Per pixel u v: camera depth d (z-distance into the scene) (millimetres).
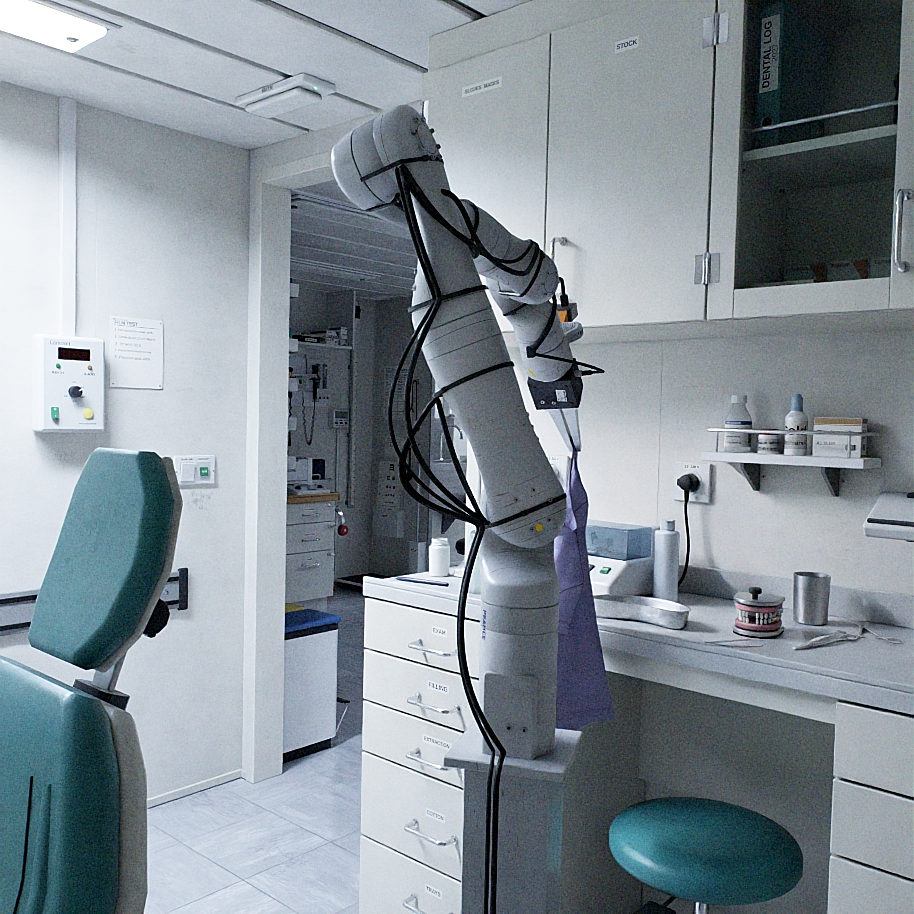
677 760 1965
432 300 983
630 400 2072
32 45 2182
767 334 1828
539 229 1851
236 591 3057
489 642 1042
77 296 2604
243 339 3032
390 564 6767
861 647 1514
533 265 1183
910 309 1406
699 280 1618
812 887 1814
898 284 1399
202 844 2615
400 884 1940
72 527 926
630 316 1713
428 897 1885
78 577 886
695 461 1968
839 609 1749
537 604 1026
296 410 6328
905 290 1392
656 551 1839
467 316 989
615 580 1802
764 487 1866
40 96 2501
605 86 1742
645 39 1683
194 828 2714
